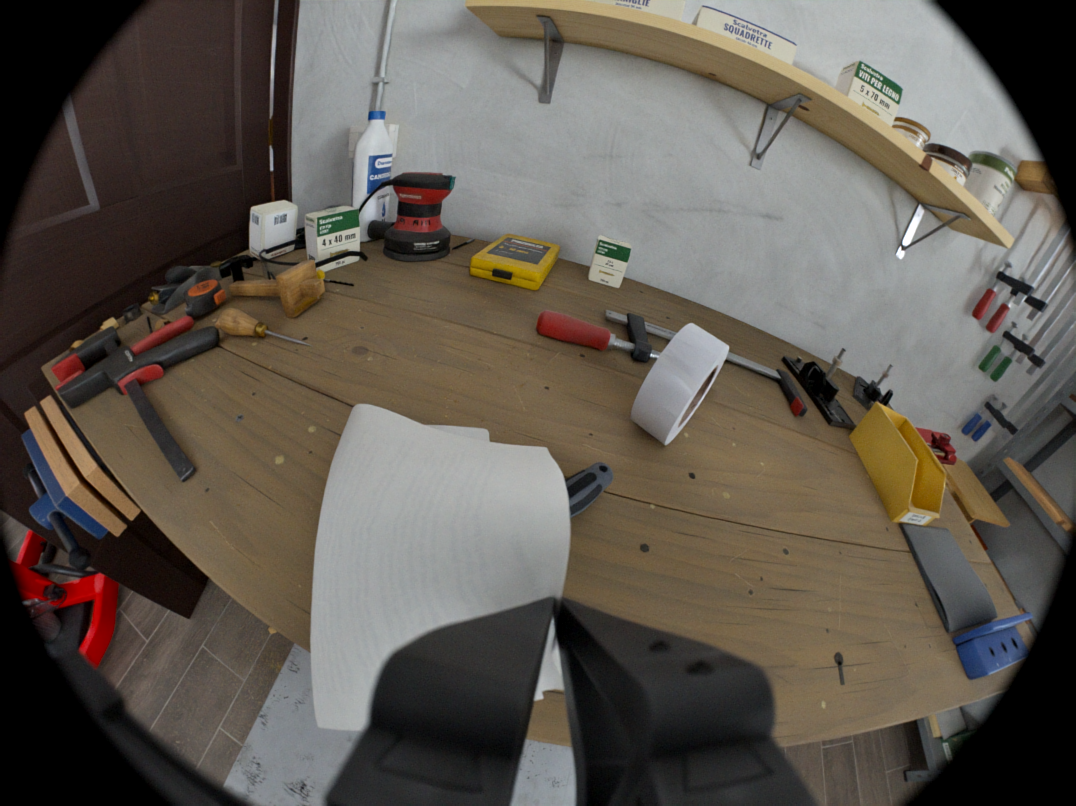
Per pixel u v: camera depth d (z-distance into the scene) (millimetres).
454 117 551
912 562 220
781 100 348
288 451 220
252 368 275
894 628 162
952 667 119
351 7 386
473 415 294
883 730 467
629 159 545
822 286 564
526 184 620
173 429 193
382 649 100
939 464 264
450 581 110
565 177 595
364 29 424
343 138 599
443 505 142
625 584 200
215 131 418
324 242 431
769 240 554
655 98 457
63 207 179
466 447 232
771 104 385
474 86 503
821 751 471
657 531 236
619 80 451
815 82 256
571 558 211
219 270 361
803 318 621
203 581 590
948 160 239
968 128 233
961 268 390
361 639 103
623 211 611
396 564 119
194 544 139
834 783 381
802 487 295
